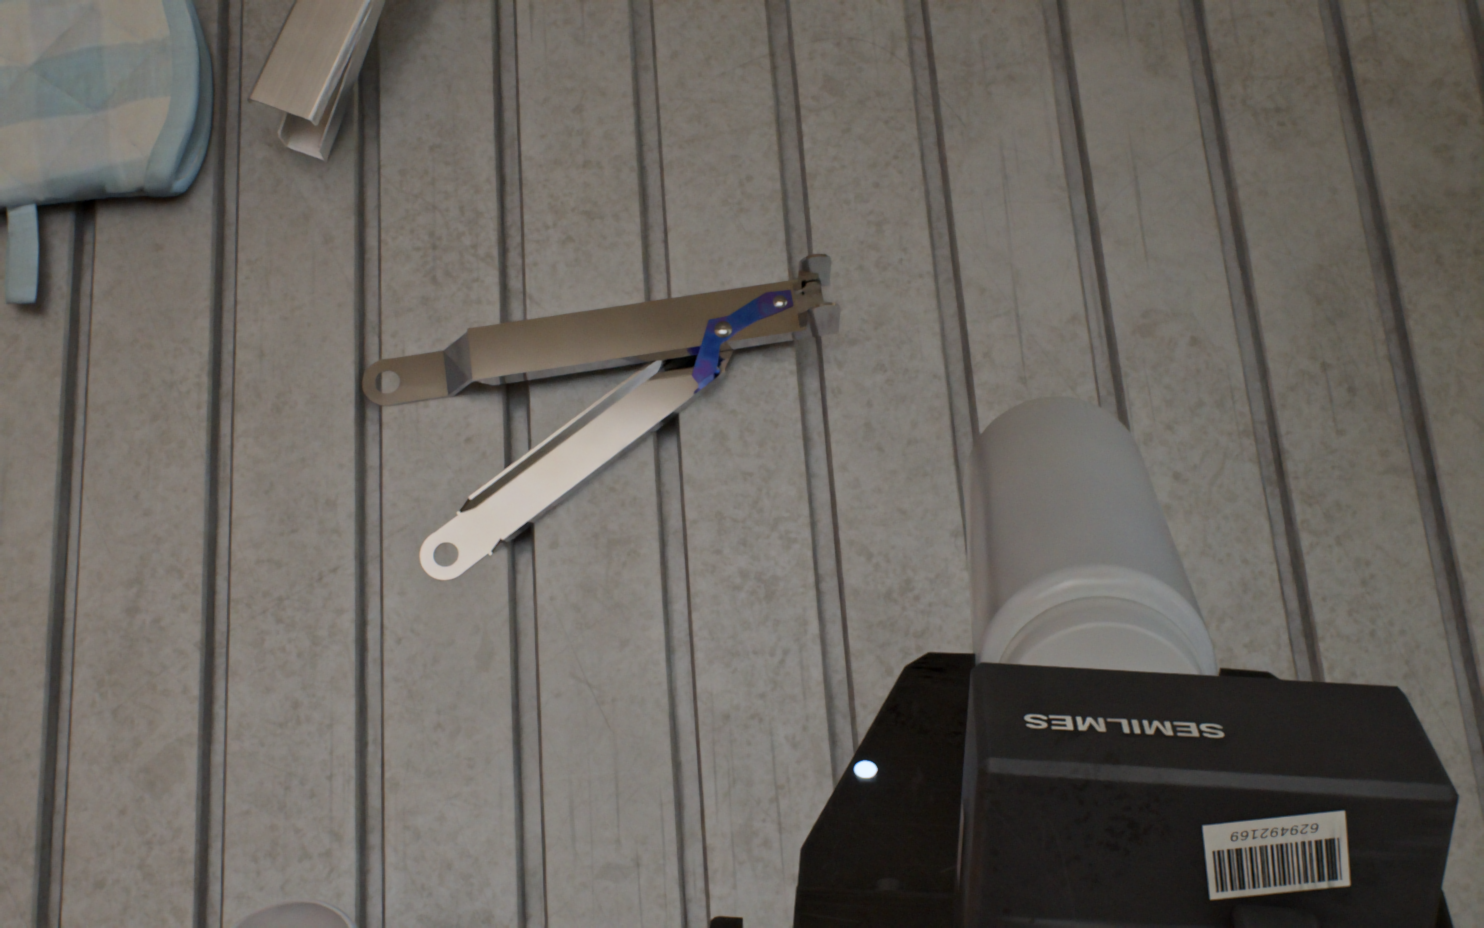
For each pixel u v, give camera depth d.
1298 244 0.752
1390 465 0.719
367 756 0.700
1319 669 0.694
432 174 0.769
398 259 0.756
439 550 0.714
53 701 0.703
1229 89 0.776
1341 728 0.268
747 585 0.708
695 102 0.778
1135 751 0.261
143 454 0.729
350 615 0.706
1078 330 0.741
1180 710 0.272
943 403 0.731
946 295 0.760
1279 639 0.697
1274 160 0.764
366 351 0.756
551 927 0.666
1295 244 0.752
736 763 0.685
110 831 0.680
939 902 0.331
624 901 0.669
